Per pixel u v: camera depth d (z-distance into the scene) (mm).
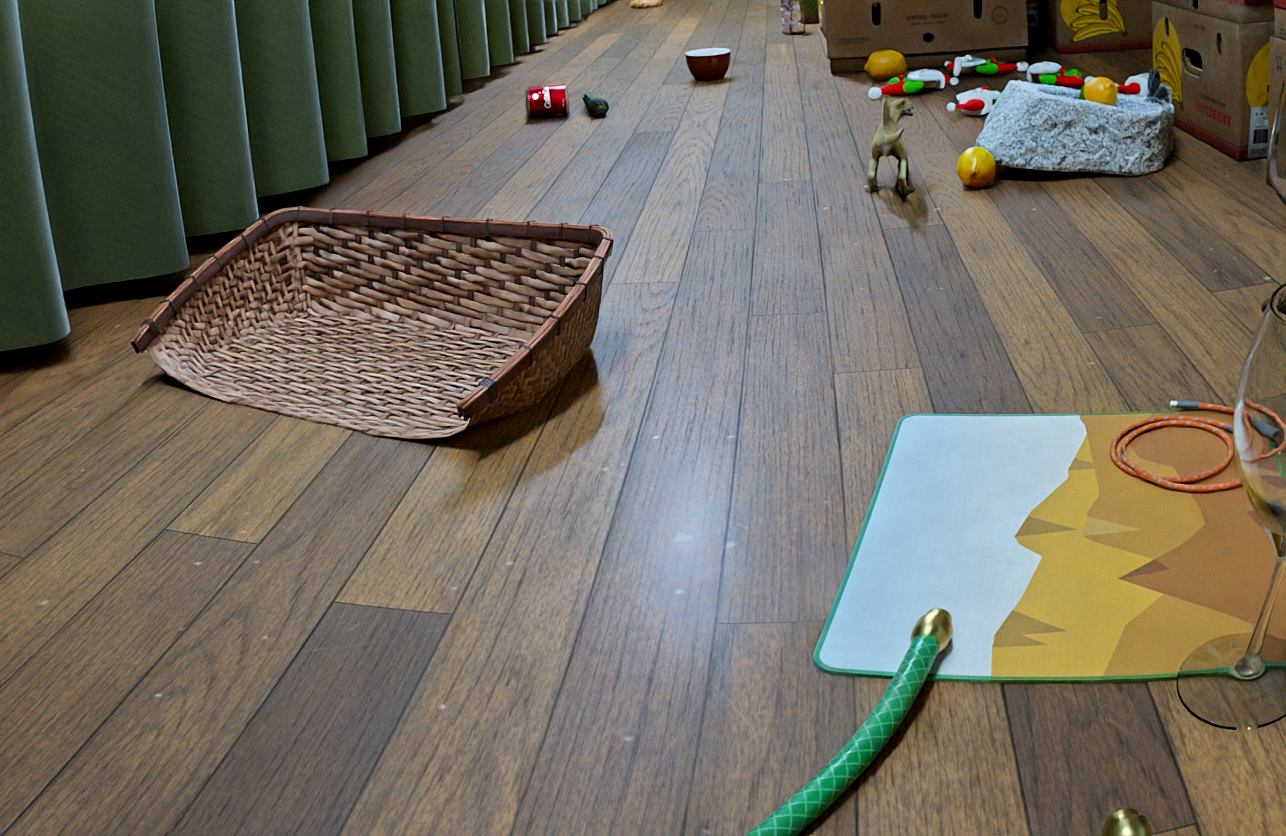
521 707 520
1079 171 1431
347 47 1960
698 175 1748
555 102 2360
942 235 1289
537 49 3655
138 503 772
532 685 541
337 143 1958
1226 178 1310
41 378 1032
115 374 1049
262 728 500
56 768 443
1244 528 544
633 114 2336
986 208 1372
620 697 522
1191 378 780
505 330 1128
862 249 1281
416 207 1700
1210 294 943
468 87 2934
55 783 430
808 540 667
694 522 713
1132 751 386
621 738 485
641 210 1574
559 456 839
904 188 1488
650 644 572
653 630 587
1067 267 1105
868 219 1401
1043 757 404
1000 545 609
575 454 840
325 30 1944
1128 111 1402
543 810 431
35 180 1068
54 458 846
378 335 1144
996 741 427
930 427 797
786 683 515
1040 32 2849
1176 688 422
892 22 2544
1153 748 383
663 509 737
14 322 1039
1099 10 2467
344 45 1957
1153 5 1726
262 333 1165
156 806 423
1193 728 386
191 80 1479
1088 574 551
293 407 960
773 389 923
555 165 1918
